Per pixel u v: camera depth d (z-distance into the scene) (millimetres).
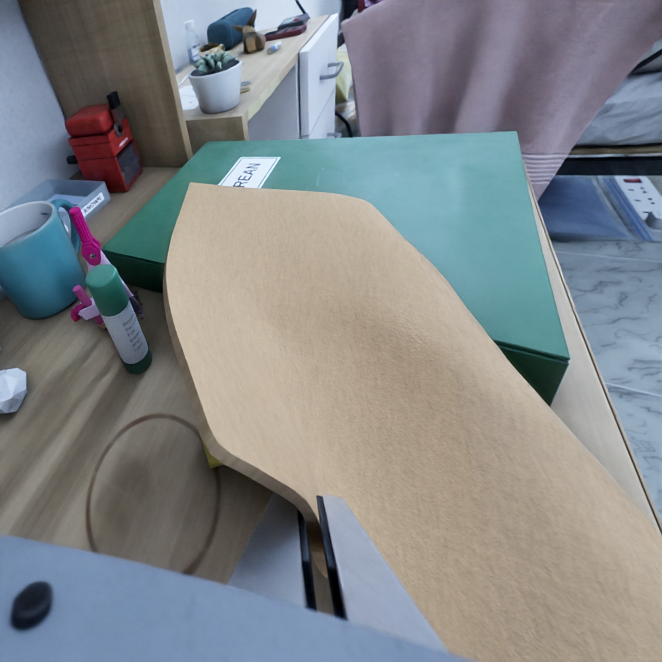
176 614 61
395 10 967
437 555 145
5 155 572
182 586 66
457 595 139
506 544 143
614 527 141
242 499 208
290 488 110
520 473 152
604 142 983
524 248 249
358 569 99
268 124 875
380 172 358
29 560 73
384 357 183
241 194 277
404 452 164
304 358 188
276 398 158
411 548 148
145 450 240
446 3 917
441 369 175
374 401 175
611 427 203
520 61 926
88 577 68
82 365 307
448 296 201
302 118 841
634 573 133
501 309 218
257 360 170
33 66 603
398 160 368
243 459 105
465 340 182
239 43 1016
